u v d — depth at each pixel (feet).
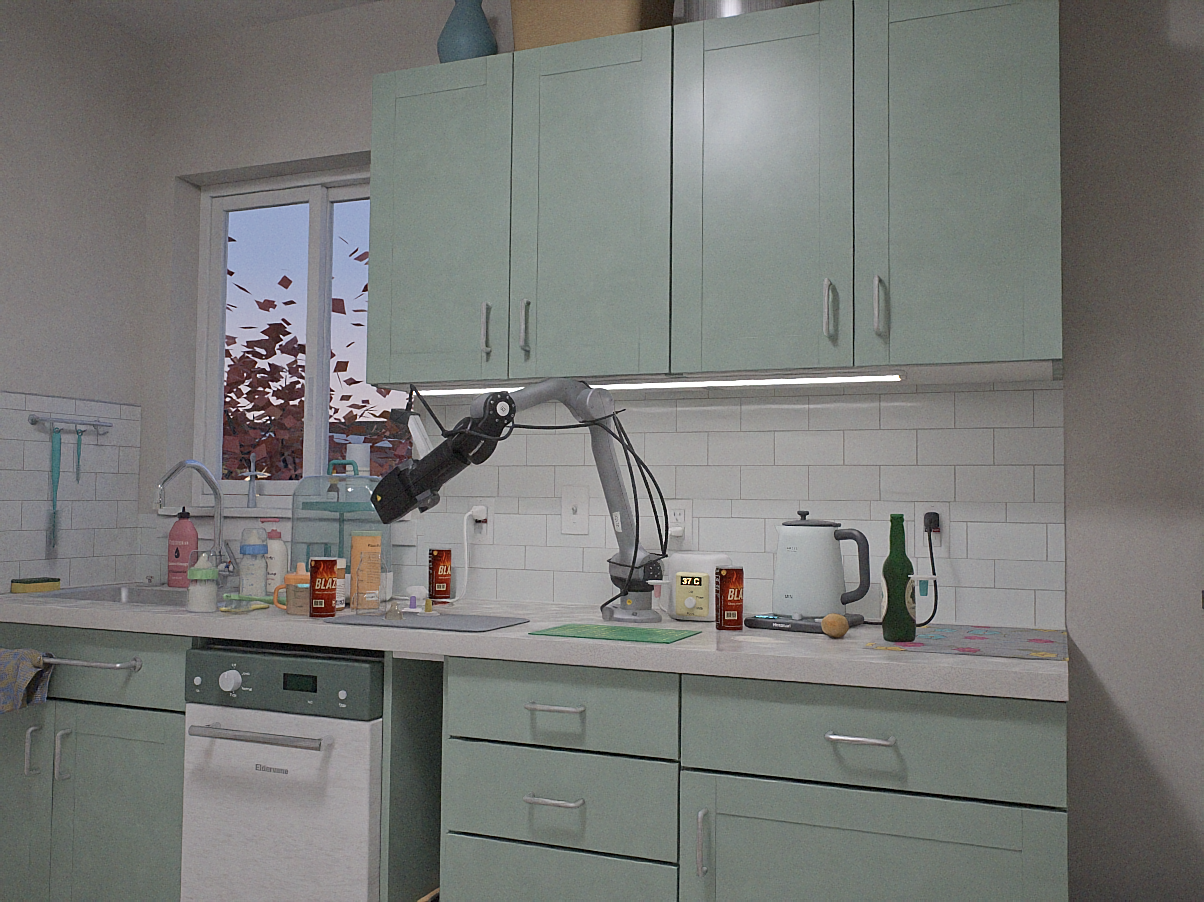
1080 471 7.010
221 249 10.276
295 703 6.883
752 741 5.829
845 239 6.599
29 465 8.975
